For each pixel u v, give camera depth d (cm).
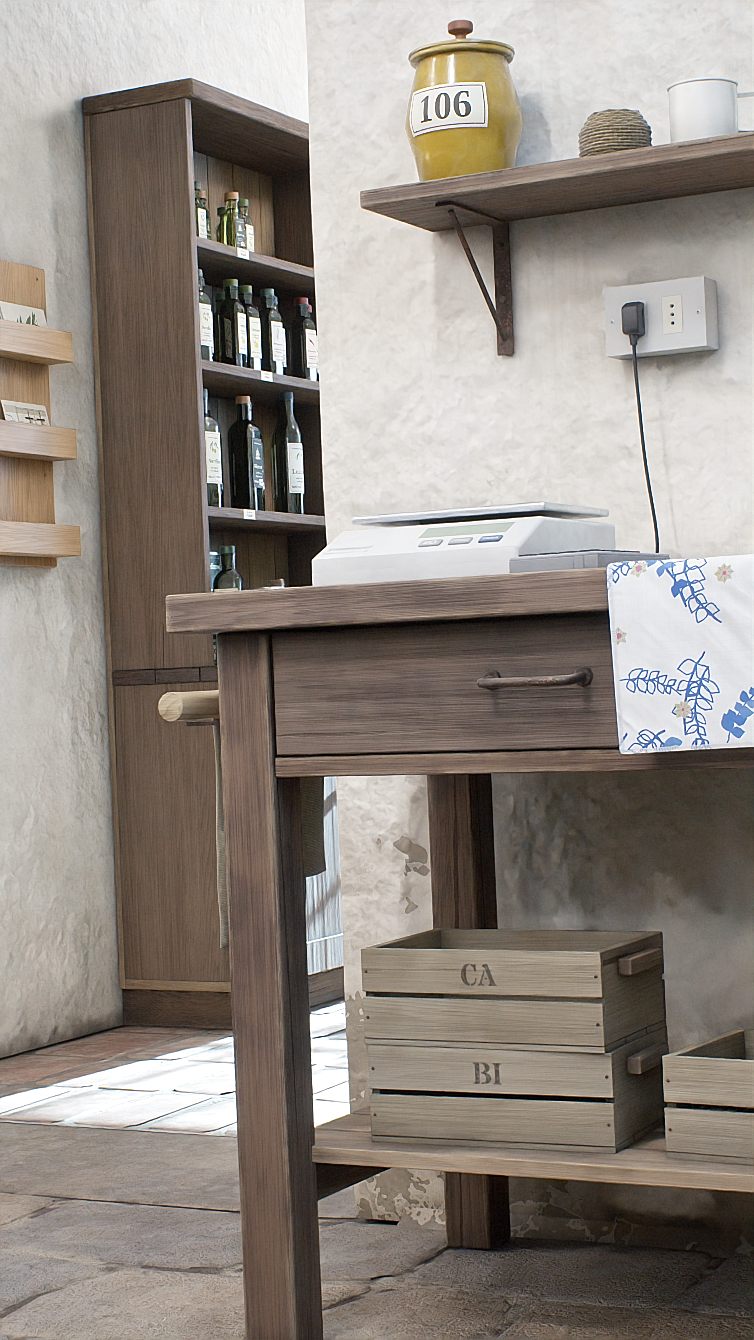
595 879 293.5
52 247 486.3
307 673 244.7
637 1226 291.7
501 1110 245.4
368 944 309.0
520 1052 244.4
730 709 218.2
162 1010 492.8
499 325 295.5
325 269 310.3
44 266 483.5
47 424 478.1
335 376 309.9
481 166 283.3
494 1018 245.4
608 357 291.6
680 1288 269.7
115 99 492.8
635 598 222.5
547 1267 281.2
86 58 499.9
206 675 484.6
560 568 232.4
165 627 489.6
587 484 293.2
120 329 493.7
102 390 496.1
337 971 524.4
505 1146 245.4
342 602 237.8
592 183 275.9
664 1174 232.1
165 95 487.0
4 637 466.4
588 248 292.6
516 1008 244.3
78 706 488.1
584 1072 241.4
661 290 283.2
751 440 283.0
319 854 275.1
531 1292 270.6
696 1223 288.2
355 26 307.5
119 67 511.1
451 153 283.1
